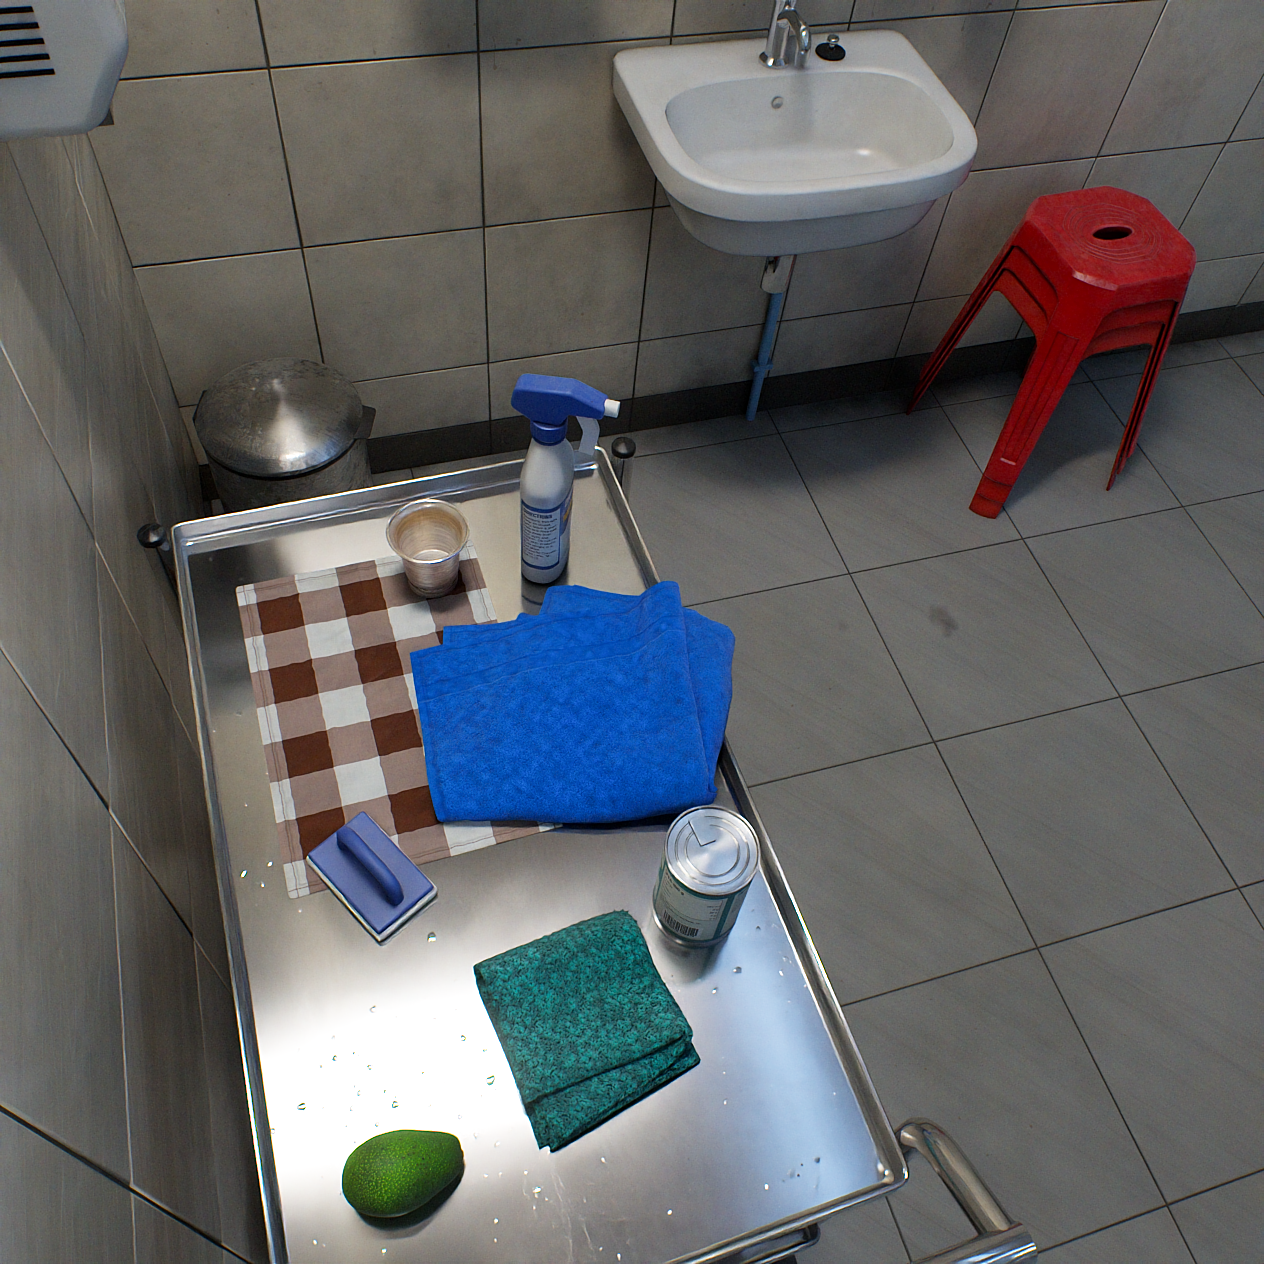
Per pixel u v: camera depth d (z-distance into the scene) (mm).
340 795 1017
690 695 1051
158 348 1944
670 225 2068
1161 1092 1776
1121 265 2053
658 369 2352
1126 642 2273
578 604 1141
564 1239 835
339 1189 841
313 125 1721
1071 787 2073
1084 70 2064
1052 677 2209
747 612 2234
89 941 838
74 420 1152
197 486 2104
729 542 2331
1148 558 2405
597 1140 876
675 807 1013
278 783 1020
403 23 1640
